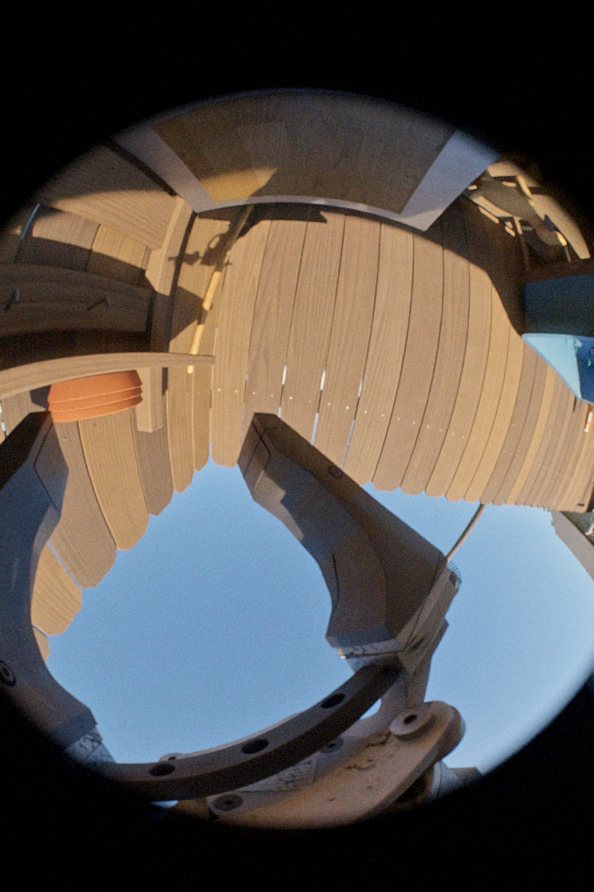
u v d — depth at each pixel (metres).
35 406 0.141
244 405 0.784
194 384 0.634
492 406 0.647
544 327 0.291
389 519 0.059
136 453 0.419
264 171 0.117
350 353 0.669
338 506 0.056
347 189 0.150
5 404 0.085
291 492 0.066
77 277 0.106
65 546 0.207
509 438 0.683
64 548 0.204
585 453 0.534
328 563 0.062
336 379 0.712
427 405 0.702
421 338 0.605
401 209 0.163
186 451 0.670
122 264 0.193
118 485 0.365
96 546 0.290
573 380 0.382
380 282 0.541
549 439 0.619
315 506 0.062
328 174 0.118
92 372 0.122
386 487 0.861
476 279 0.430
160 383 0.381
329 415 0.768
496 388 0.611
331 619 0.051
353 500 0.059
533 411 0.595
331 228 0.461
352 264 0.525
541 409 0.575
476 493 0.823
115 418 0.331
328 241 0.491
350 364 0.685
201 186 0.135
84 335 0.196
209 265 0.463
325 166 0.098
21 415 0.118
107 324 0.205
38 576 0.130
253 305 0.628
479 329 0.530
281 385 0.742
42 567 0.144
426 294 0.526
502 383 0.595
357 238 0.469
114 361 0.145
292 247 0.516
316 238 0.490
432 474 0.813
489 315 0.487
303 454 0.066
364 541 0.051
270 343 0.683
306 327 0.648
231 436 0.841
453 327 0.557
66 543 0.211
